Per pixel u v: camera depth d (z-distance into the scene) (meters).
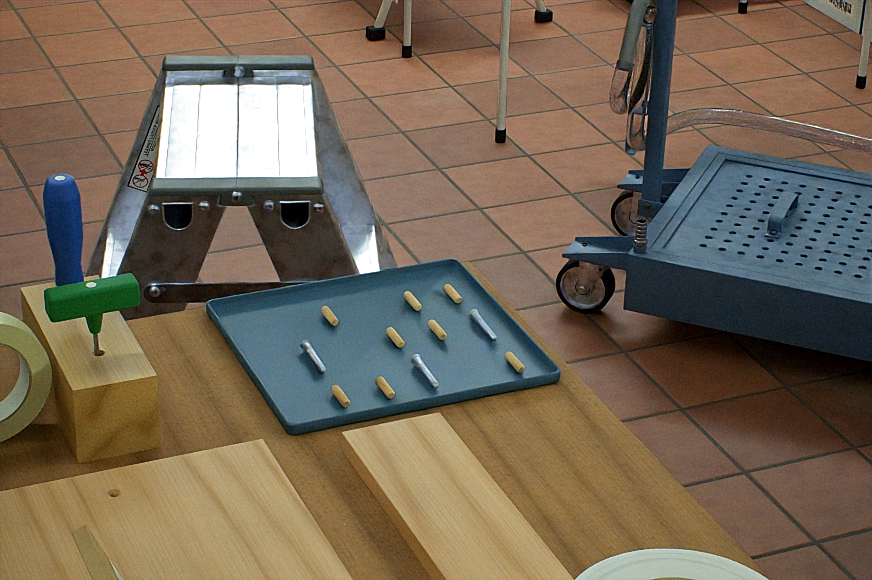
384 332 1.842
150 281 2.349
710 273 3.439
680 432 3.314
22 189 4.079
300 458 1.654
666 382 3.458
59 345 1.670
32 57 4.726
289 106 2.568
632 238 3.624
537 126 4.442
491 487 1.591
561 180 4.190
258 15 5.022
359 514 1.584
